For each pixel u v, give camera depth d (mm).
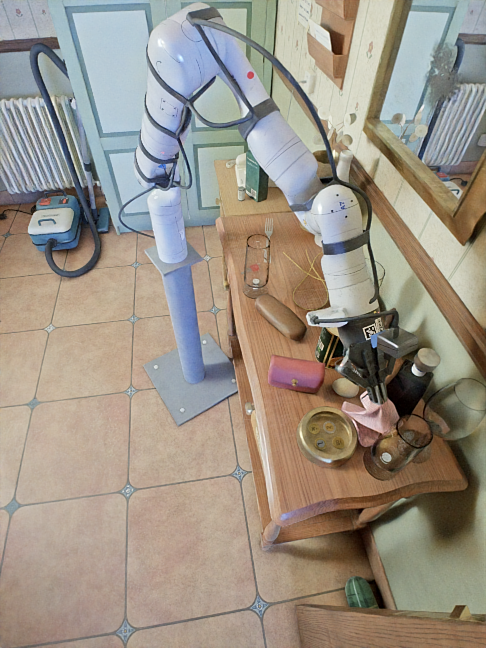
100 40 1539
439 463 682
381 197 900
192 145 1977
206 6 464
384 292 956
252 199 1320
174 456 1470
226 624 1126
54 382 1674
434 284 724
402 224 824
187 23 451
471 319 643
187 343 1416
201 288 2083
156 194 954
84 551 1245
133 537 1279
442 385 756
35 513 1318
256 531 1301
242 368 1547
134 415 1580
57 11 1430
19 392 1636
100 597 1162
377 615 481
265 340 862
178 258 1082
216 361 1753
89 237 2366
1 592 1157
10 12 1776
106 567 1217
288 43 1473
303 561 1243
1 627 1097
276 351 842
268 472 680
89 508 1336
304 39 1290
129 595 1168
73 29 1495
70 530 1286
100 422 1555
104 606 1146
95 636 1096
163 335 1863
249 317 906
